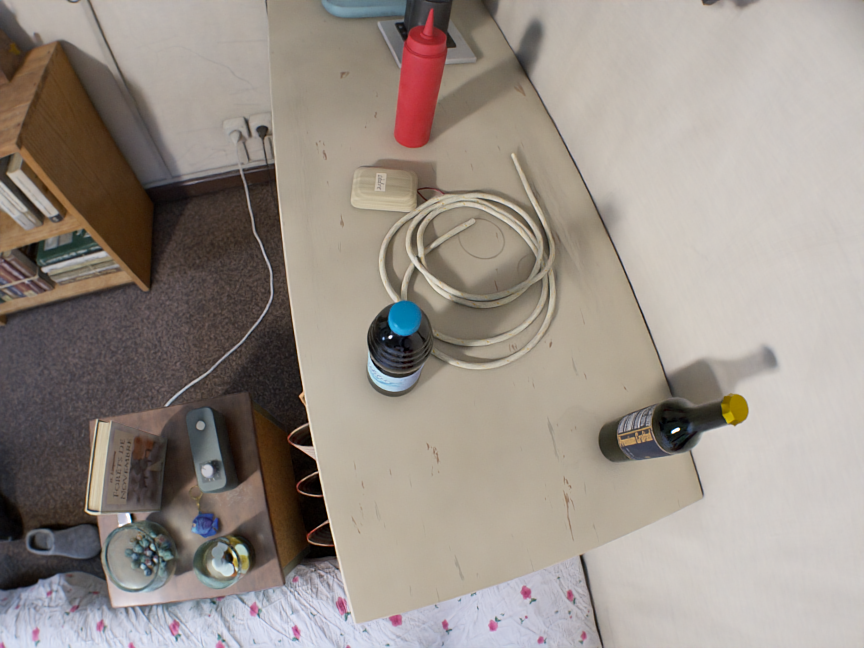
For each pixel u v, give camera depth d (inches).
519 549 16.84
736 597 16.64
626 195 21.26
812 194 11.34
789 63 10.61
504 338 19.82
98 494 19.21
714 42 13.28
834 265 11.09
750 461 15.84
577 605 30.37
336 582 29.55
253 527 26.82
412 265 20.40
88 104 35.28
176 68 37.35
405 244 21.07
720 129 14.45
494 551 16.69
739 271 15.27
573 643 28.93
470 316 20.22
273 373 48.99
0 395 41.68
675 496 18.52
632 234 21.51
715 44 13.27
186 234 53.45
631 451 16.53
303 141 22.54
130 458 22.50
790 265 12.85
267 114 46.97
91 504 18.94
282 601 28.25
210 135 47.51
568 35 22.09
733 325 16.06
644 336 21.30
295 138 22.55
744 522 16.27
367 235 20.95
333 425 17.60
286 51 25.23
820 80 9.75
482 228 22.07
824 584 11.84
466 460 17.88
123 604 23.17
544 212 23.08
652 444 15.04
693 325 18.42
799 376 13.12
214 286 51.55
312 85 24.26
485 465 17.92
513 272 21.41
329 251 20.36
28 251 39.36
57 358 44.89
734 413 11.71
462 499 17.29
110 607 27.15
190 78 39.14
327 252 20.32
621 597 27.38
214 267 52.42
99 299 48.46
